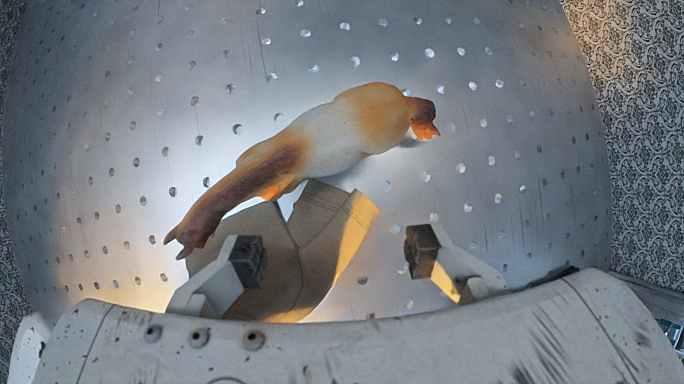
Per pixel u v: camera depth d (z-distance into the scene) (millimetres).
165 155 266
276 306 170
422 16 277
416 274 95
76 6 228
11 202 228
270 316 165
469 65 284
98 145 250
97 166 251
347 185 277
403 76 278
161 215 262
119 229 257
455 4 280
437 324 53
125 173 255
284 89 268
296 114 270
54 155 241
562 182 302
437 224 99
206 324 55
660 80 158
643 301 212
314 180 270
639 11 143
